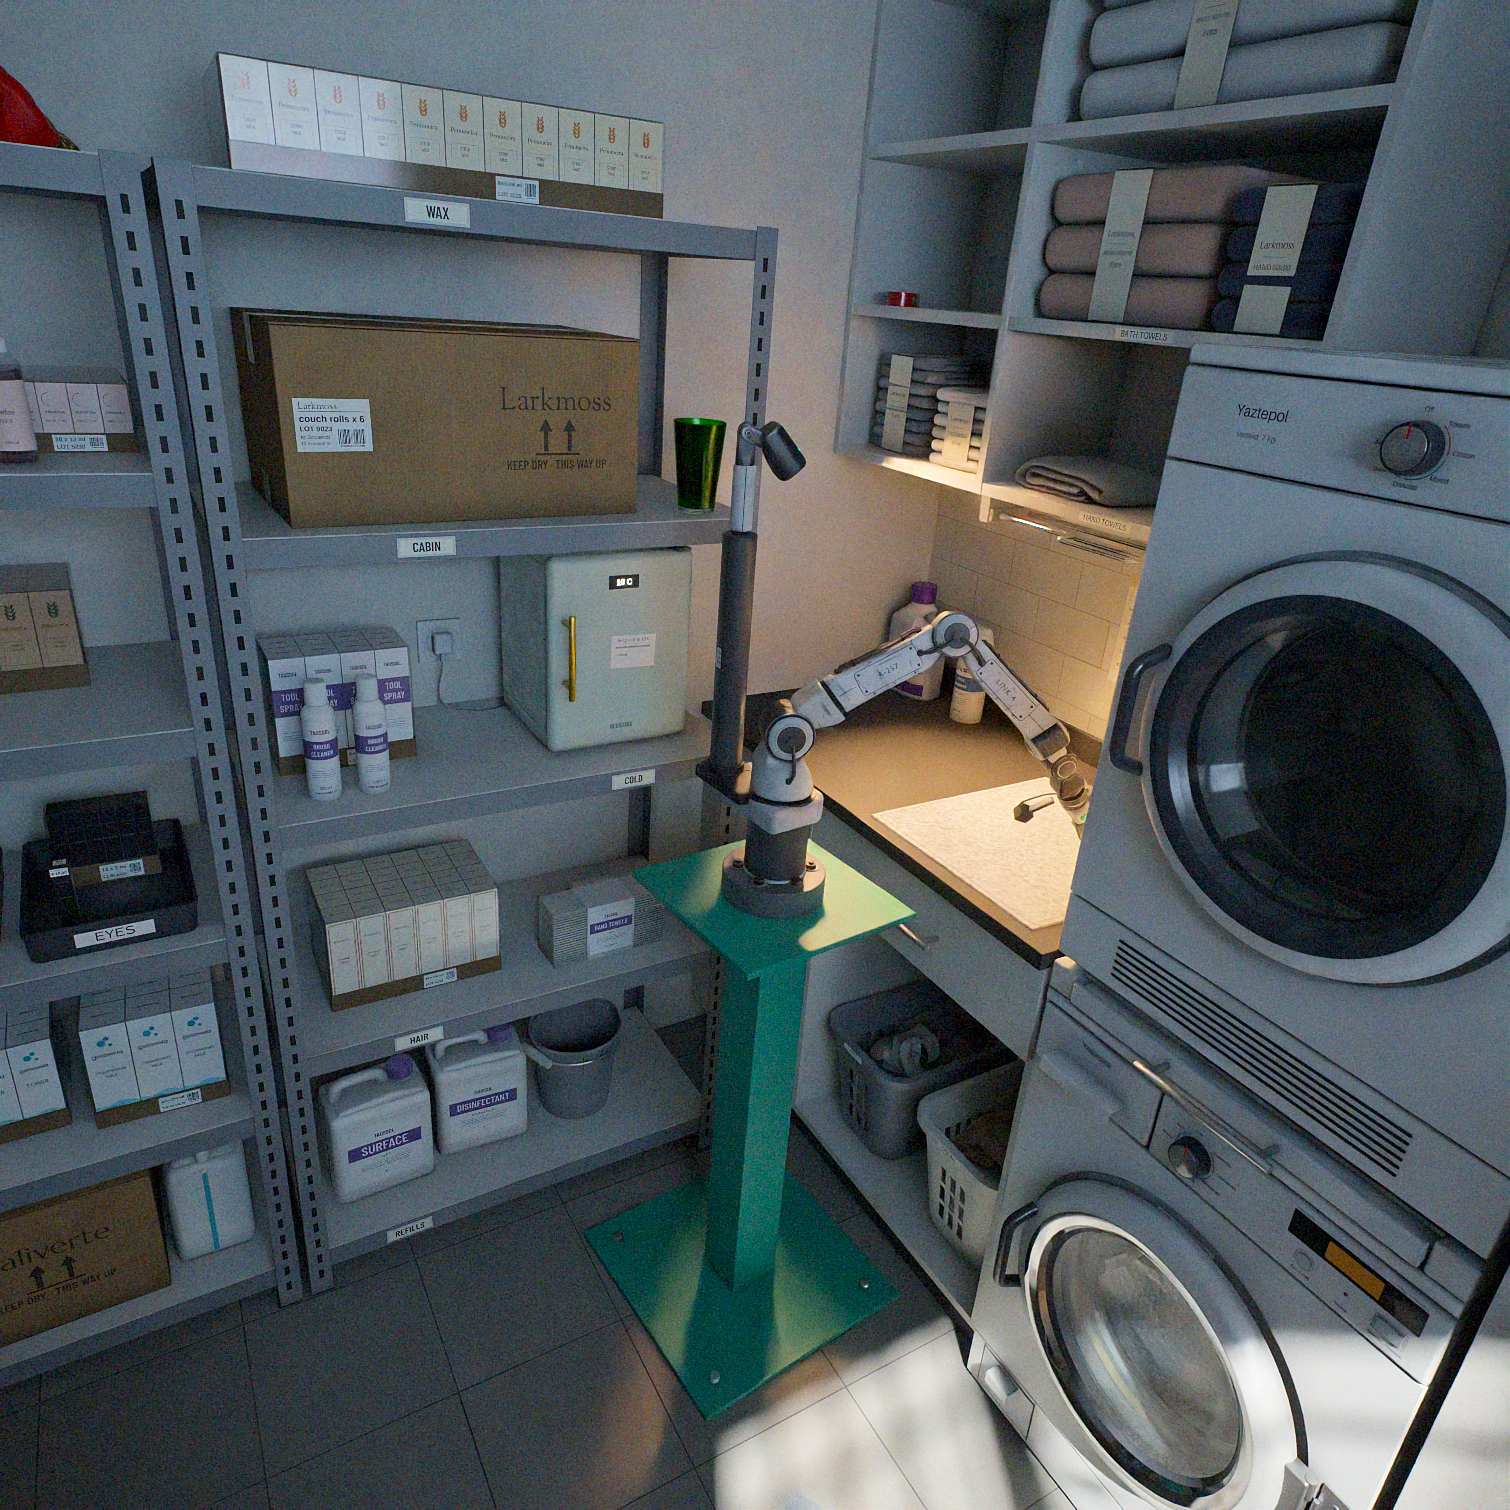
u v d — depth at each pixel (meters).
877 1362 1.929
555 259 1.887
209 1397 1.793
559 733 1.870
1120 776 1.401
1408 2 1.292
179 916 1.613
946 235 2.242
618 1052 2.280
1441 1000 1.086
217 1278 1.884
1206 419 1.212
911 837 1.860
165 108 1.545
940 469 2.052
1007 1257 1.632
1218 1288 1.356
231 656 1.471
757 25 1.909
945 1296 2.027
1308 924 1.166
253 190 1.285
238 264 1.658
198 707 1.475
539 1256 2.083
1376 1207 1.178
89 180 1.208
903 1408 1.855
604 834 2.417
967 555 2.473
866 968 2.319
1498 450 0.966
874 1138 2.229
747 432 1.489
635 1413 1.813
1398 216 1.325
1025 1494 1.739
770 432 1.480
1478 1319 1.171
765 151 2.002
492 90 1.740
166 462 1.345
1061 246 1.748
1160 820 1.298
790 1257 2.106
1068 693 2.265
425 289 1.801
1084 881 1.485
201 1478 1.678
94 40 1.482
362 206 1.347
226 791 1.538
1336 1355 1.255
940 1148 1.959
